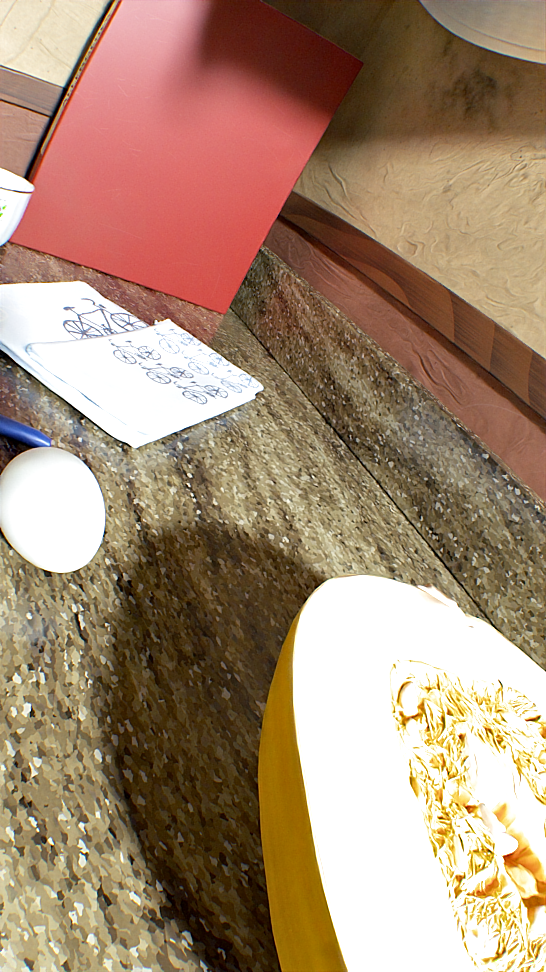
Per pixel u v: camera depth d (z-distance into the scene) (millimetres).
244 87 572
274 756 161
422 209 571
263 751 172
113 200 596
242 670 273
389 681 189
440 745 178
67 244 605
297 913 122
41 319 442
